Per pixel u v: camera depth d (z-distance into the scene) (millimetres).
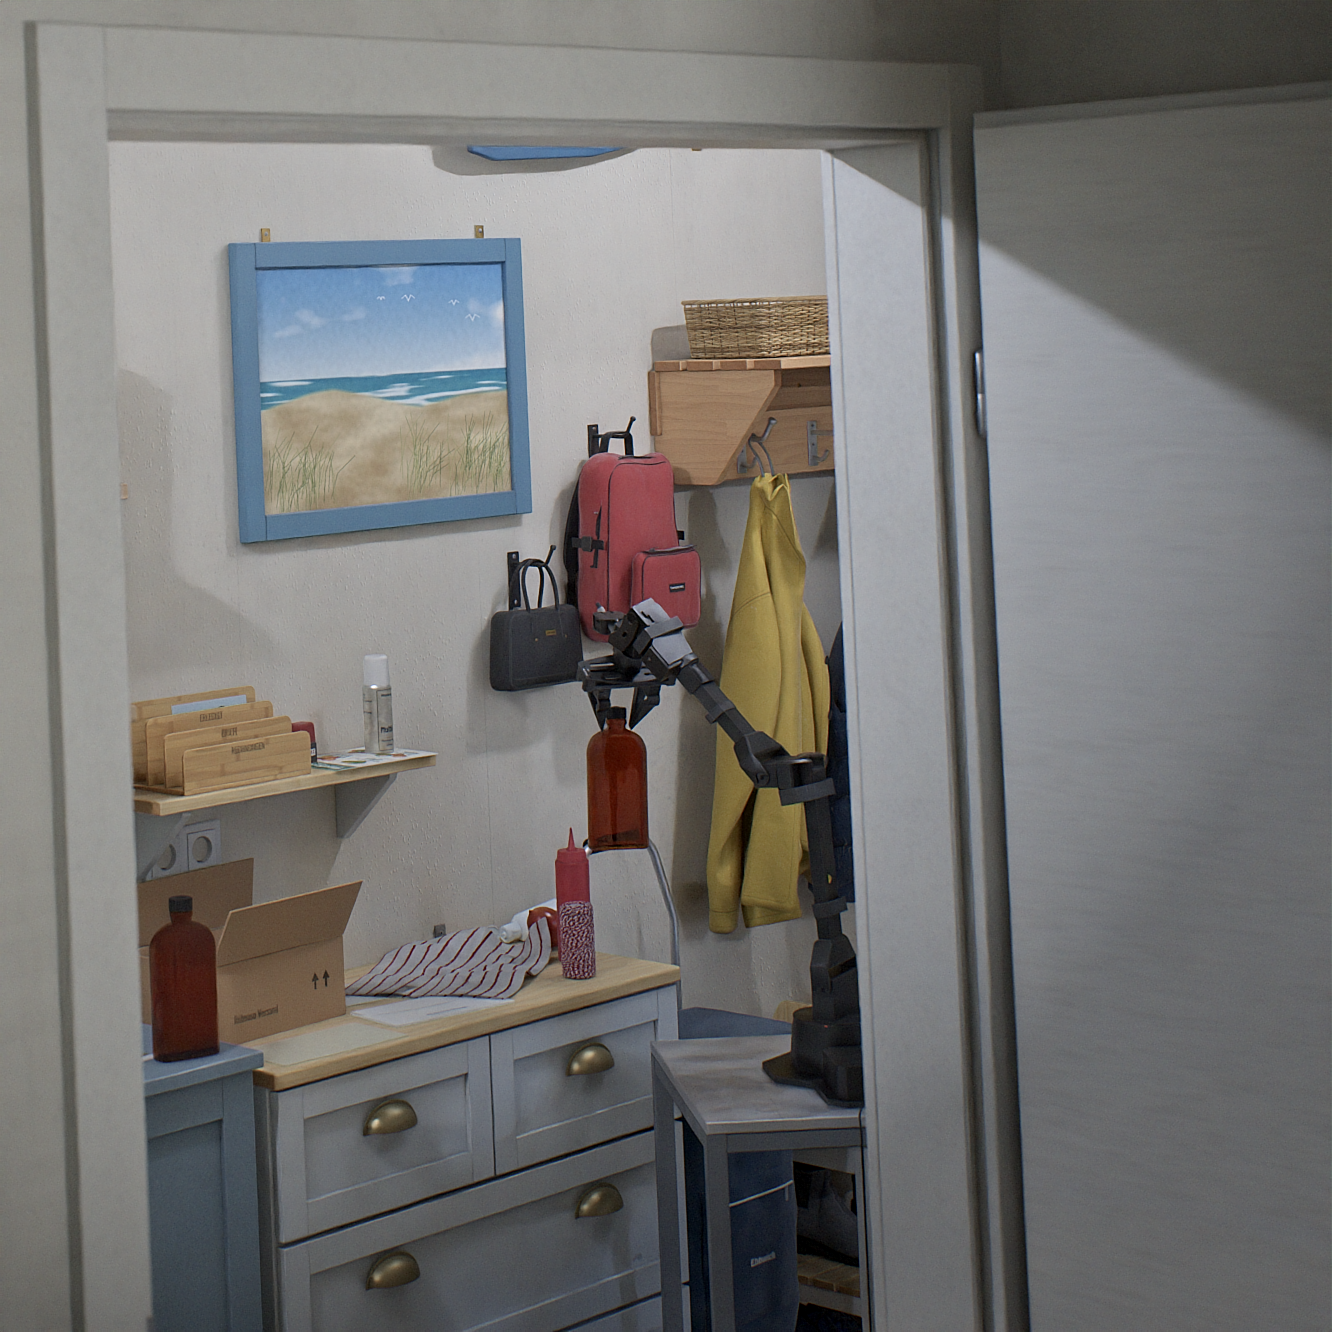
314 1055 4198
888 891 3097
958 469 3047
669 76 2765
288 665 4700
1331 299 2737
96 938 2268
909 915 3078
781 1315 4900
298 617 4719
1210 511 2827
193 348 4603
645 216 5323
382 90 2517
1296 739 2764
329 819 4741
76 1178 2248
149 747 4427
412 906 4852
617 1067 4587
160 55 2356
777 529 5201
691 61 2787
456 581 4958
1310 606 2753
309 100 2460
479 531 5001
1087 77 3074
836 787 5330
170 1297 3971
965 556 3042
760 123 2854
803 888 5520
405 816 4852
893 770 3092
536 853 5052
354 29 2521
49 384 2267
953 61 3091
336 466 4774
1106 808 2910
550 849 5075
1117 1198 2904
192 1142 4010
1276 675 2779
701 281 5416
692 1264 4790
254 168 4707
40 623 2268
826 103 2919
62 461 2270
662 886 5132
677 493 5342
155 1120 3960
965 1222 3031
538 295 5127
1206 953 2833
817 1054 4283
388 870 4821
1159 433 2866
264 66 2429
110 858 2281
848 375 3131
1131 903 2891
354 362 4812
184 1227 3993
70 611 2267
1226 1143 2819
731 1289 4084
